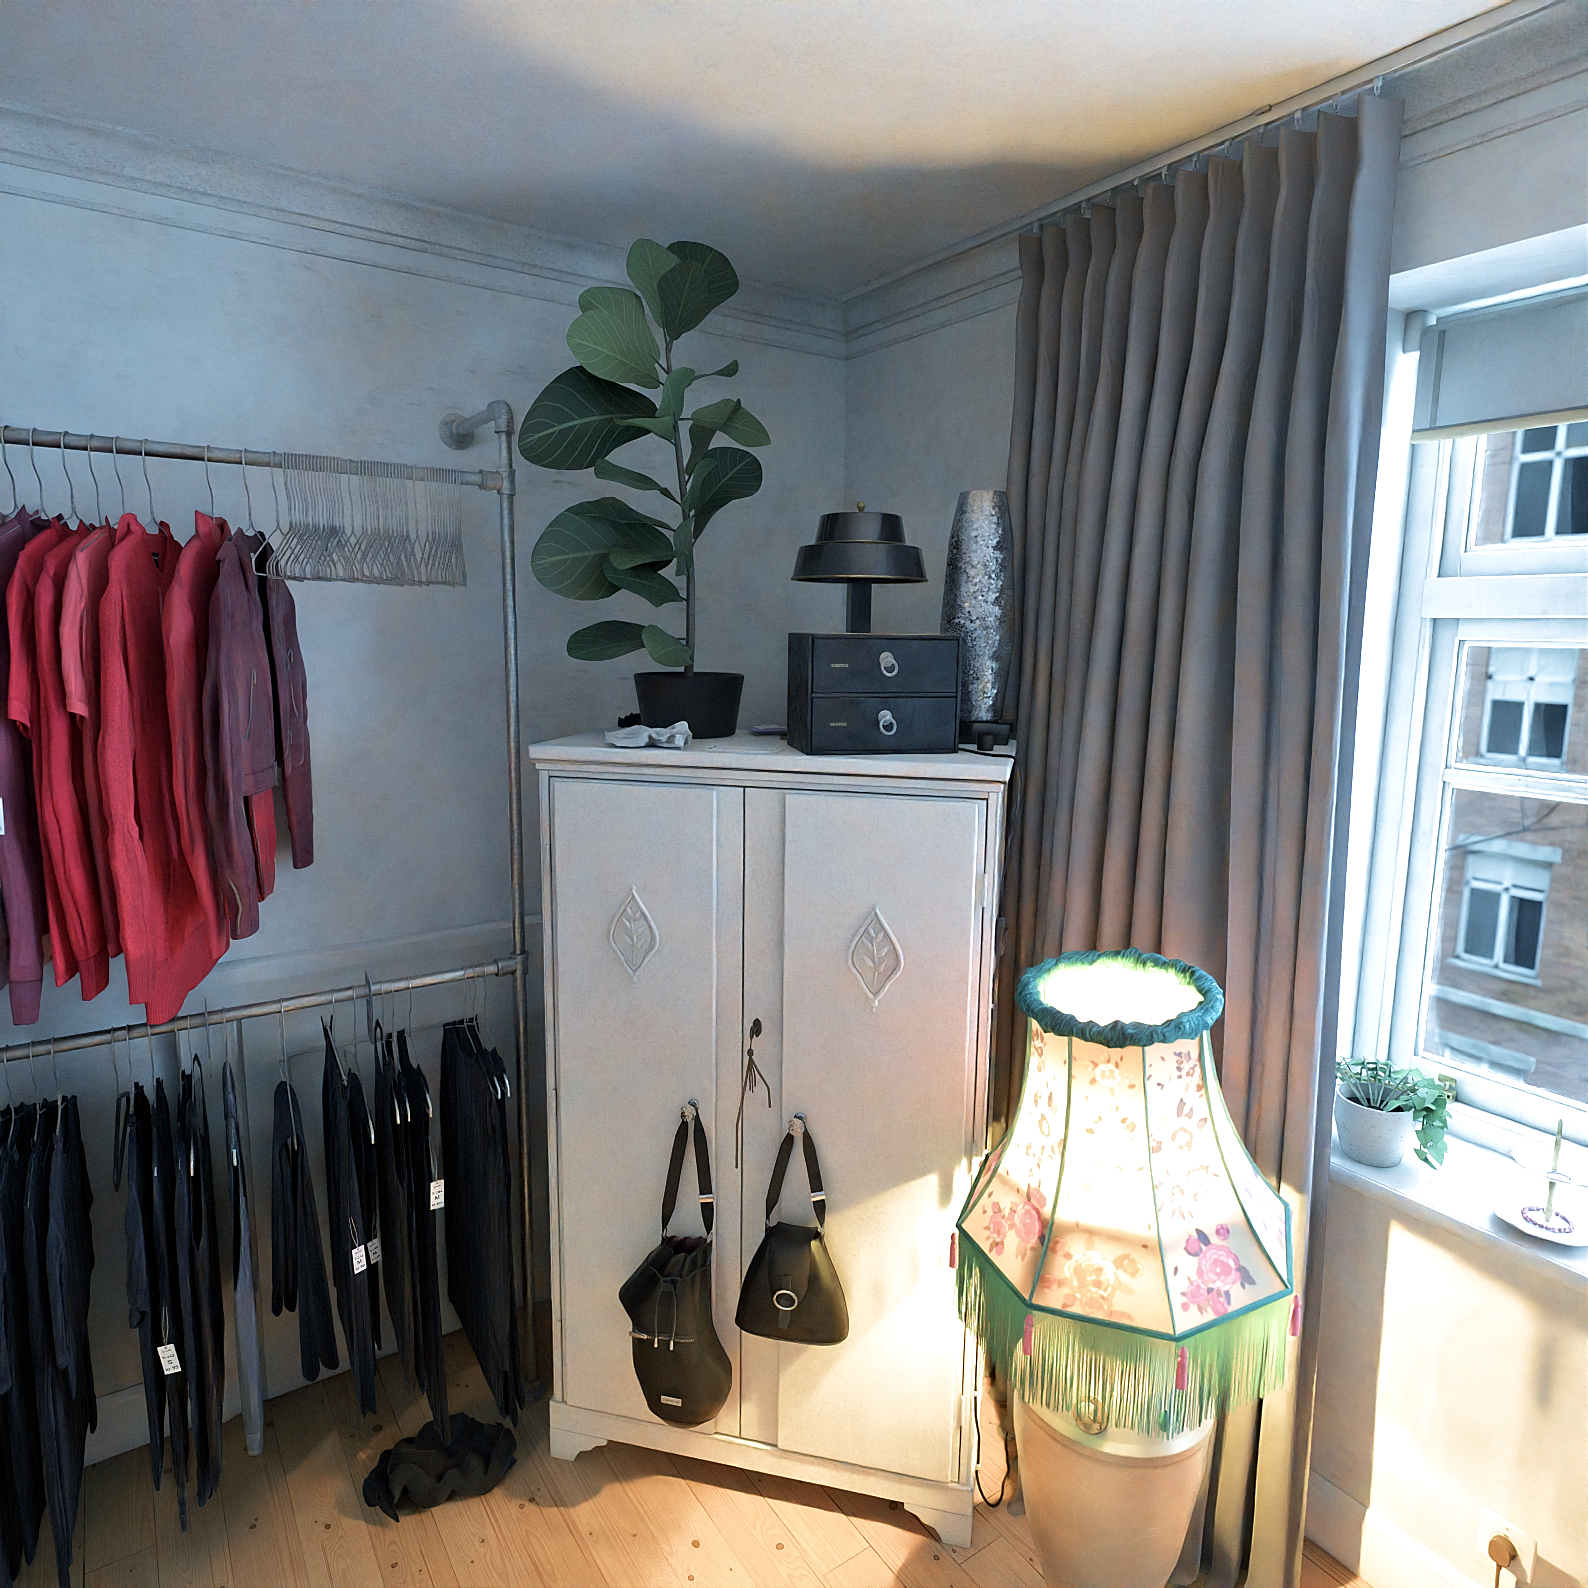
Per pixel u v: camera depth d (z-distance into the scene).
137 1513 2.084
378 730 2.356
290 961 2.275
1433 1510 1.873
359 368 2.235
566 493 2.534
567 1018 2.066
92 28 1.562
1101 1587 1.629
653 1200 2.079
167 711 1.789
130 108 1.805
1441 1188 1.835
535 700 2.558
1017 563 2.254
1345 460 1.655
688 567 2.148
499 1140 2.050
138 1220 1.702
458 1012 2.519
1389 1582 1.933
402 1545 2.020
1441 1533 1.865
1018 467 2.227
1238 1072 1.878
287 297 2.140
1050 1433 1.609
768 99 1.743
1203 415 1.868
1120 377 1.992
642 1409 2.158
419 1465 2.145
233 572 1.719
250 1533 2.042
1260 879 1.860
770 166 1.996
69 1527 1.758
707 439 2.175
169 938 1.754
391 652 2.350
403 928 2.448
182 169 1.986
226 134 1.896
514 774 2.192
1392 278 1.739
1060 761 2.079
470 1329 2.350
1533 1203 1.761
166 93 1.752
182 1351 1.978
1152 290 1.930
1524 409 1.773
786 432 2.868
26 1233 1.633
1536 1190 1.833
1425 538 1.994
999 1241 1.592
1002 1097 2.387
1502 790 1.952
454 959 2.497
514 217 2.264
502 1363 2.108
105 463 2.003
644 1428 2.172
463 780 2.482
